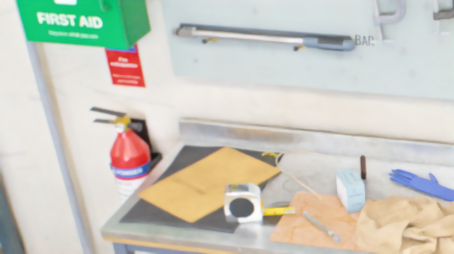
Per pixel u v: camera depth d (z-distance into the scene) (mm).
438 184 2147
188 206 2057
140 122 2376
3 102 2431
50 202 2607
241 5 2090
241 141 2319
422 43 2056
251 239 1955
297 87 2226
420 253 1873
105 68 2304
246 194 1966
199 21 2135
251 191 1974
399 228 1925
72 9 2071
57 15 2088
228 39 2148
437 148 2217
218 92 2279
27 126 2463
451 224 1962
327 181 2170
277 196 2109
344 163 2247
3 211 2594
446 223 1950
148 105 2344
